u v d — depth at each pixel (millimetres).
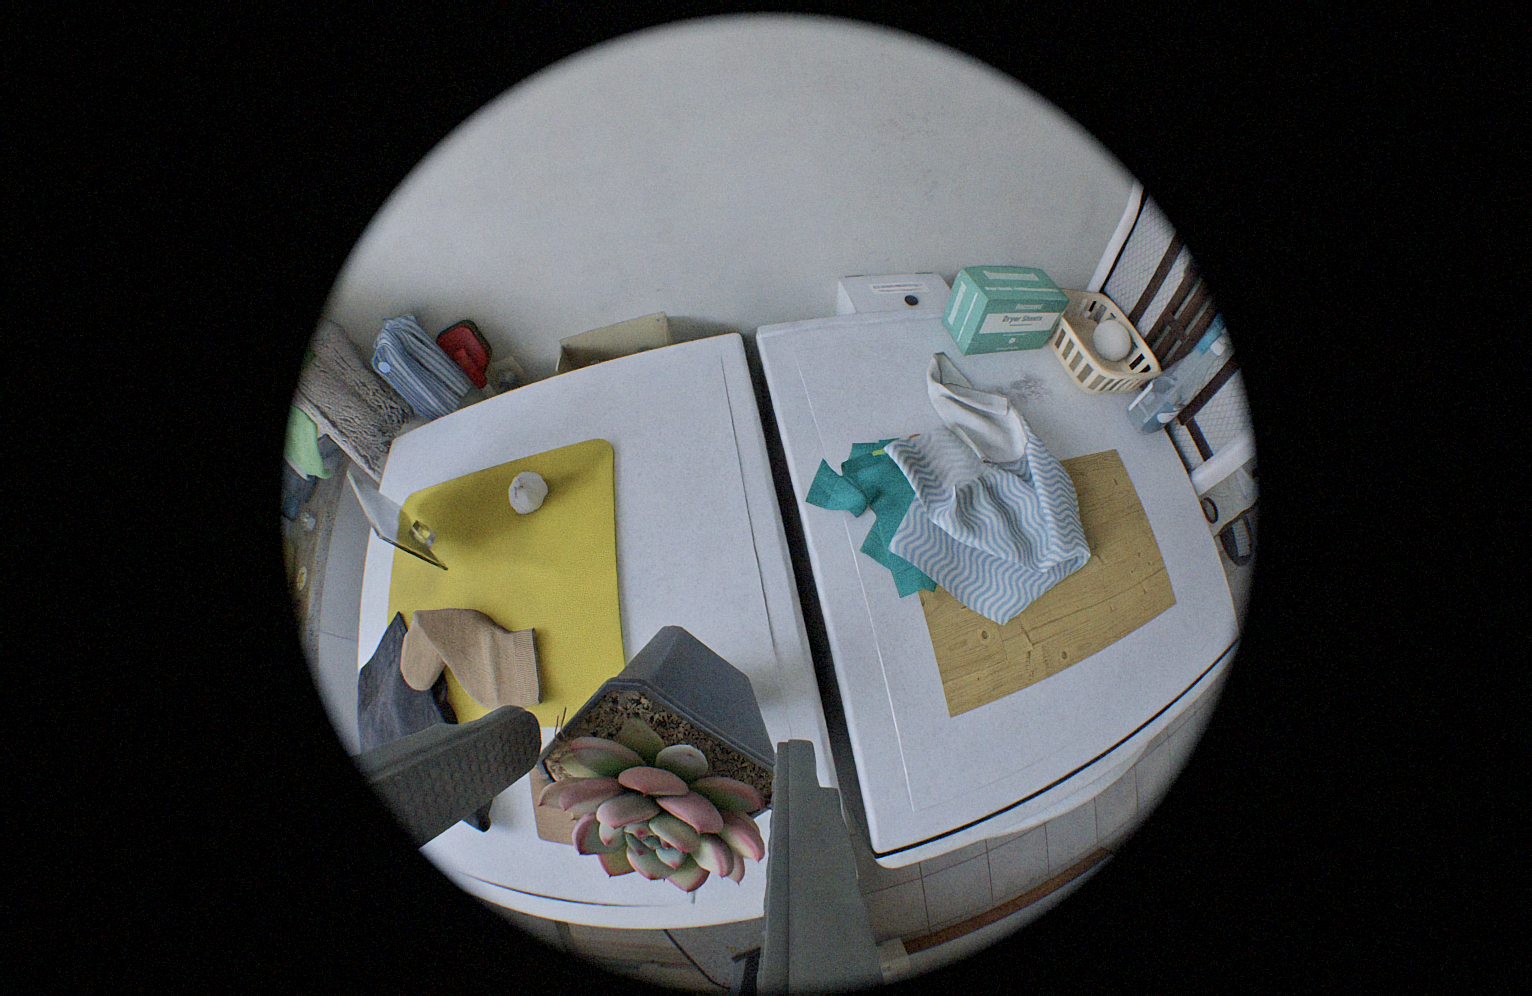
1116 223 496
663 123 348
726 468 460
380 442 509
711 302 645
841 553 420
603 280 552
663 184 432
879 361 527
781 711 351
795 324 555
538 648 377
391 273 376
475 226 387
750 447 472
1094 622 364
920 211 523
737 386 511
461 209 352
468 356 554
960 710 344
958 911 831
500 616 392
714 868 94
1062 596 381
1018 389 503
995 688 349
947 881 897
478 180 327
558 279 523
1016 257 611
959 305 496
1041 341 520
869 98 344
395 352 411
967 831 289
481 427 514
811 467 464
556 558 419
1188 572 372
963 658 365
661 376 525
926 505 415
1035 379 511
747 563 413
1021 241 574
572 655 374
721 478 455
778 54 280
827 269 621
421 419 675
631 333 662
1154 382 404
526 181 361
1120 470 442
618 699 112
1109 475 440
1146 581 375
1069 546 368
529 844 286
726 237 534
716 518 435
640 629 389
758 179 453
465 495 461
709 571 411
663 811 98
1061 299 438
